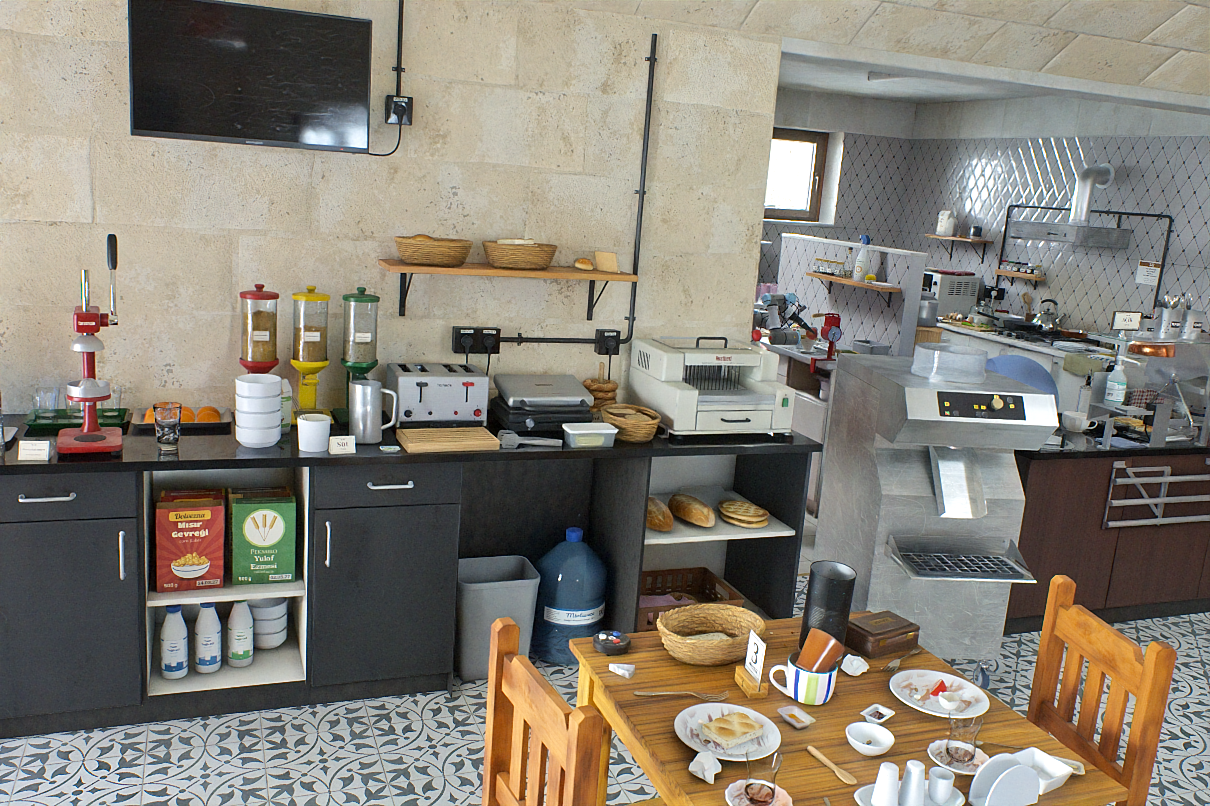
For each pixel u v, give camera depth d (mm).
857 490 3889
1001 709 2133
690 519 3857
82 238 3299
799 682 2072
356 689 3444
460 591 3544
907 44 4156
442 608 3419
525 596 3616
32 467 2844
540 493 4029
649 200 3959
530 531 4050
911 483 3693
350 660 3344
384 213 3617
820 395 5747
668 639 2220
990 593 3788
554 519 4076
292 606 3797
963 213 8355
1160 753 3511
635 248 3961
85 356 3051
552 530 4083
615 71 3798
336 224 3568
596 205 3888
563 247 3879
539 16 3656
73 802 2810
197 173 3376
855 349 5823
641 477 3630
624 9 3734
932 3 3937
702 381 4040
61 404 3385
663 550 4319
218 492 3318
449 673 3531
